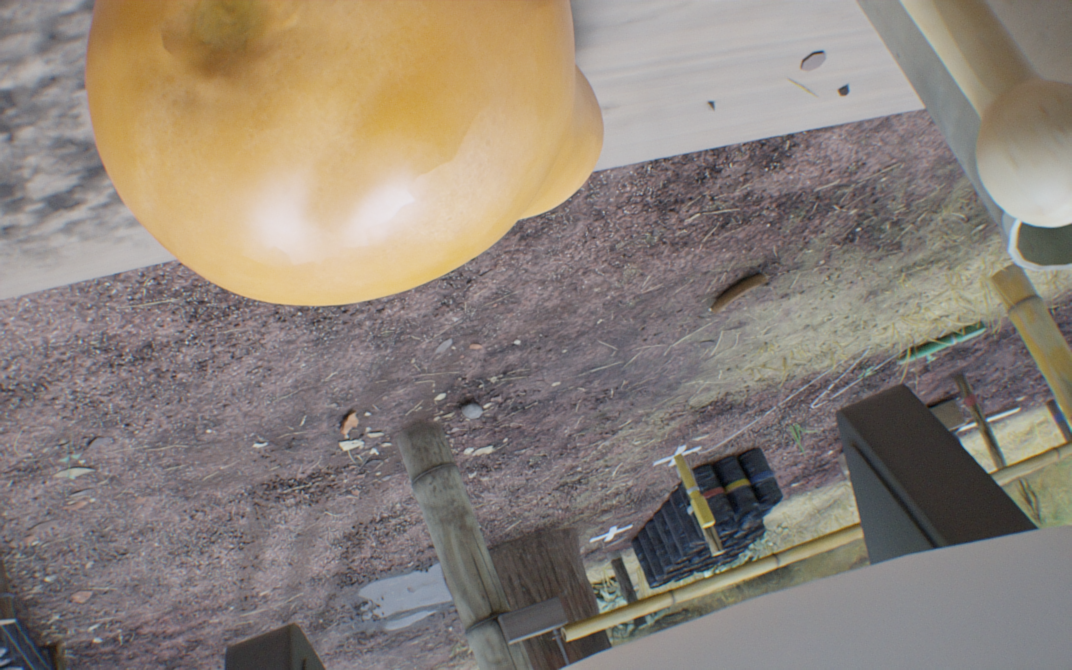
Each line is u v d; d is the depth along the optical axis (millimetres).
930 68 214
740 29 259
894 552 66
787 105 296
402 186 142
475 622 2386
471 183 146
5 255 232
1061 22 182
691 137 293
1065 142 91
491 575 2437
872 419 65
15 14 178
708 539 3512
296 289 156
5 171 209
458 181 144
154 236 157
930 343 3441
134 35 142
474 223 152
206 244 149
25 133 204
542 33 147
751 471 3712
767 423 3542
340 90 137
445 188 144
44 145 208
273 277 153
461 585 2419
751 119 296
